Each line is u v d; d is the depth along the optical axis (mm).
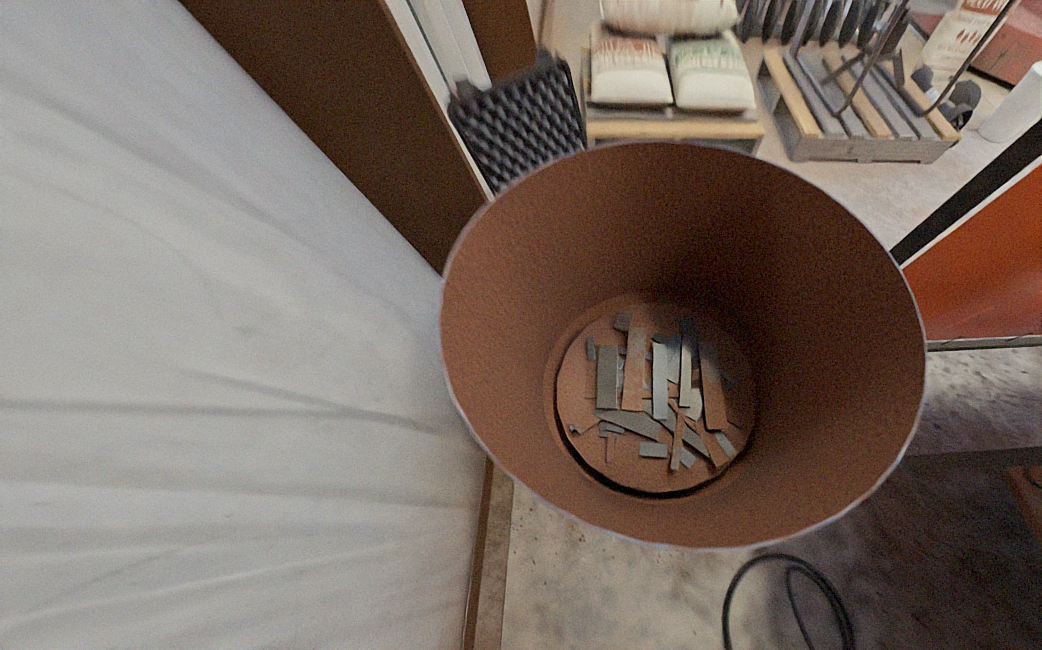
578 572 673
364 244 394
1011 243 386
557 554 685
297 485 300
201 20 254
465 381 240
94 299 188
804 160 1366
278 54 277
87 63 191
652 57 1163
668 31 1178
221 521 242
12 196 163
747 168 360
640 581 674
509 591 651
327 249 342
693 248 504
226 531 244
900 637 664
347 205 374
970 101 1630
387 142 353
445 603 523
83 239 185
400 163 376
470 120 663
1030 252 404
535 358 478
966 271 438
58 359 175
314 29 264
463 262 272
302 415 305
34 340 168
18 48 169
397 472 428
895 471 815
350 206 379
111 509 192
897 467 820
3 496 160
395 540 417
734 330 634
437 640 495
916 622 677
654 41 1223
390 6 692
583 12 1868
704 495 495
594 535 705
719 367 585
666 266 557
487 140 712
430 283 530
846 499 205
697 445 505
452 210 446
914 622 677
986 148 1528
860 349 331
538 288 426
